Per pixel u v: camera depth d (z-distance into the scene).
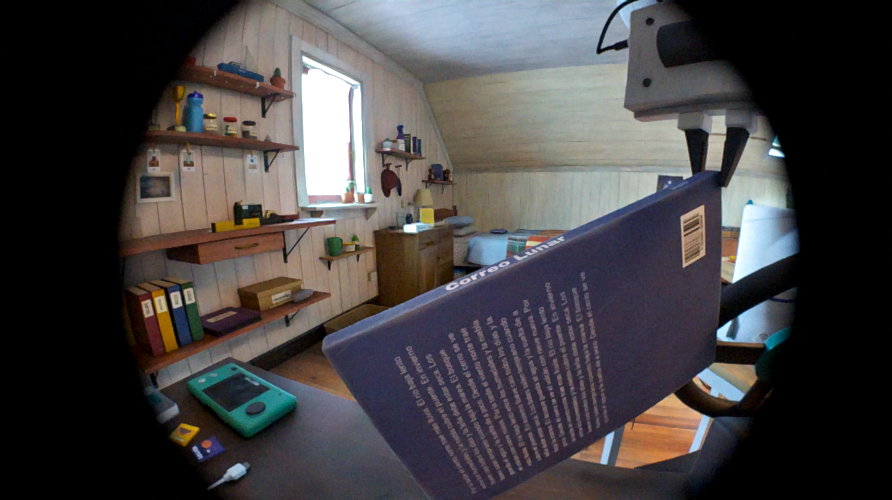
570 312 0.165
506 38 2.156
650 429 1.189
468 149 3.815
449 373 0.155
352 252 2.173
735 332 0.529
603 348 0.181
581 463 0.288
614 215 0.161
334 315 2.195
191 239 0.969
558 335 0.168
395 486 0.266
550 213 3.862
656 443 1.106
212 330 1.136
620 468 0.277
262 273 1.613
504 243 3.137
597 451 1.100
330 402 0.388
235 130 1.274
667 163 3.237
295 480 0.263
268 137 1.431
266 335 1.653
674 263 0.178
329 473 0.276
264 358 1.623
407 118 2.962
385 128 2.624
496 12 1.806
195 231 1.153
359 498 0.251
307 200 1.883
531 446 0.191
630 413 0.212
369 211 2.416
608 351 0.183
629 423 1.240
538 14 1.807
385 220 2.741
